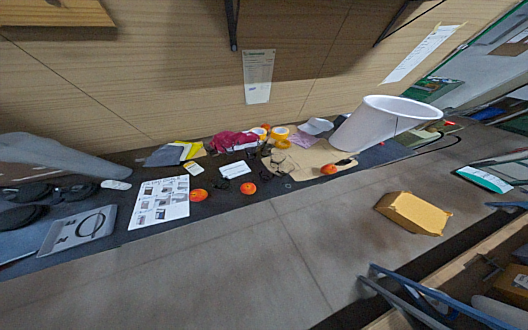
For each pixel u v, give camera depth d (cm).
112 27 26.2
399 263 89.2
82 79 32.3
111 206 38.4
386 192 128.6
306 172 50.4
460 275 70.9
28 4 20.8
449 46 59.4
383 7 37.1
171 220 37.5
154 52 31.6
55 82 31.3
